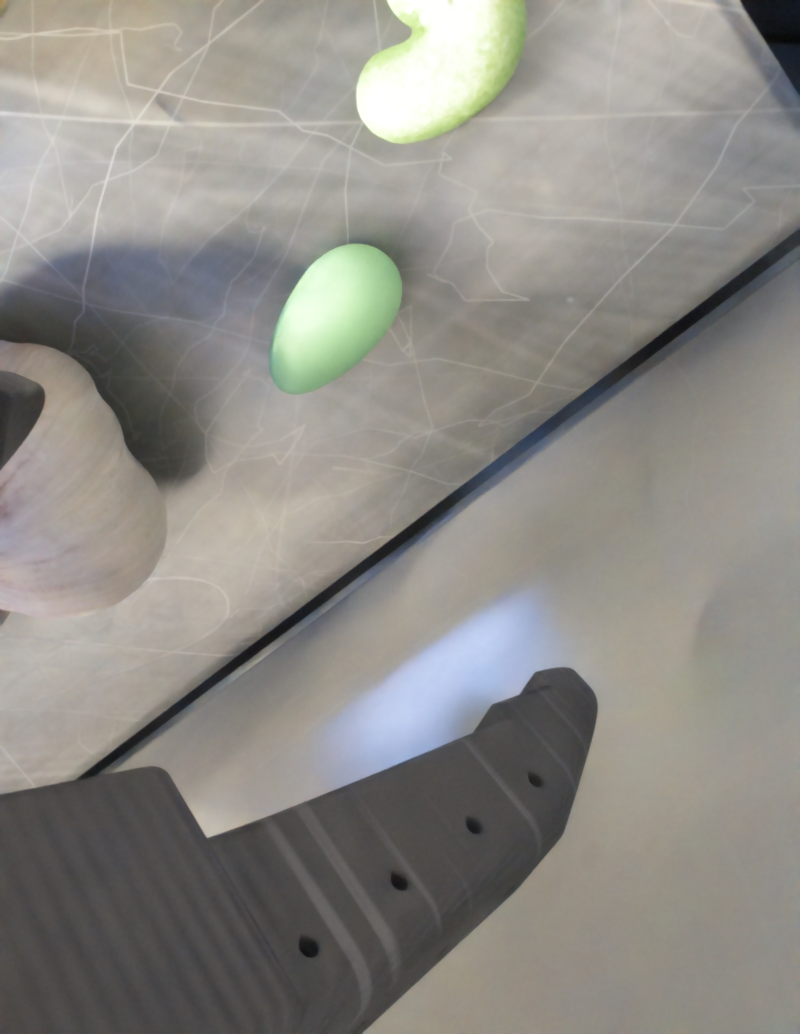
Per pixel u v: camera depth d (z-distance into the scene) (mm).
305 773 161
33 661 196
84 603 145
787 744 93
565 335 157
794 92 139
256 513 176
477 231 149
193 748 207
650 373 177
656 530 137
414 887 69
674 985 83
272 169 146
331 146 144
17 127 144
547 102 140
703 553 125
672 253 150
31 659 196
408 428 167
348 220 149
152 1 135
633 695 115
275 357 152
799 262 166
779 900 82
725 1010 78
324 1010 58
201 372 163
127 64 139
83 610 147
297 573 183
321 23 135
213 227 150
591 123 141
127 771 54
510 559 164
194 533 179
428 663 158
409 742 144
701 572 123
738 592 115
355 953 62
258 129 143
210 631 191
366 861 69
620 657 122
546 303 155
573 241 150
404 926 66
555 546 156
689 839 93
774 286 166
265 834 66
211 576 184
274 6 134
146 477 154
